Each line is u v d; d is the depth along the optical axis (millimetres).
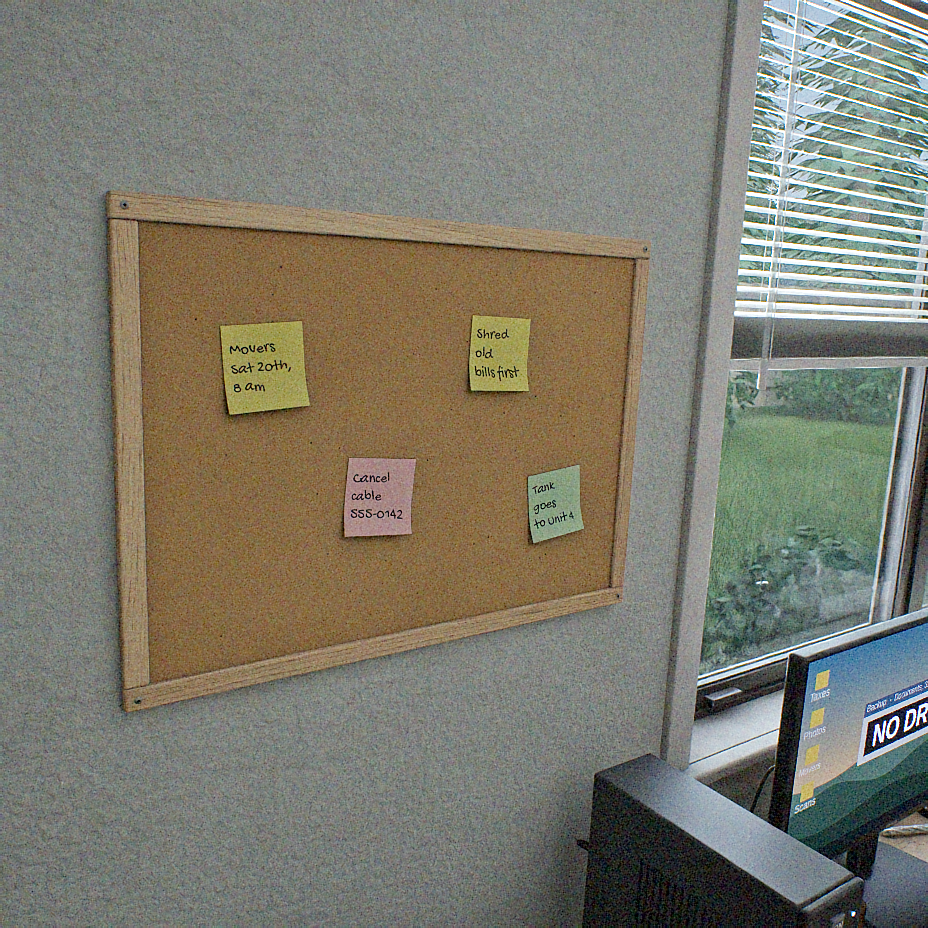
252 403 792
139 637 773
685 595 1189
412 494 915
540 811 1127
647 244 1032
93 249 710
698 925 943
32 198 678
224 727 853
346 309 834
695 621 1216
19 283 684
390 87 831
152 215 716
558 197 966
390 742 970
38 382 705
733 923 904
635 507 1124
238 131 758
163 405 753
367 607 908
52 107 675
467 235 890
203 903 874
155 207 716
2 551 712
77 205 697
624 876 1032
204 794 853
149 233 722
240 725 862
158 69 713
